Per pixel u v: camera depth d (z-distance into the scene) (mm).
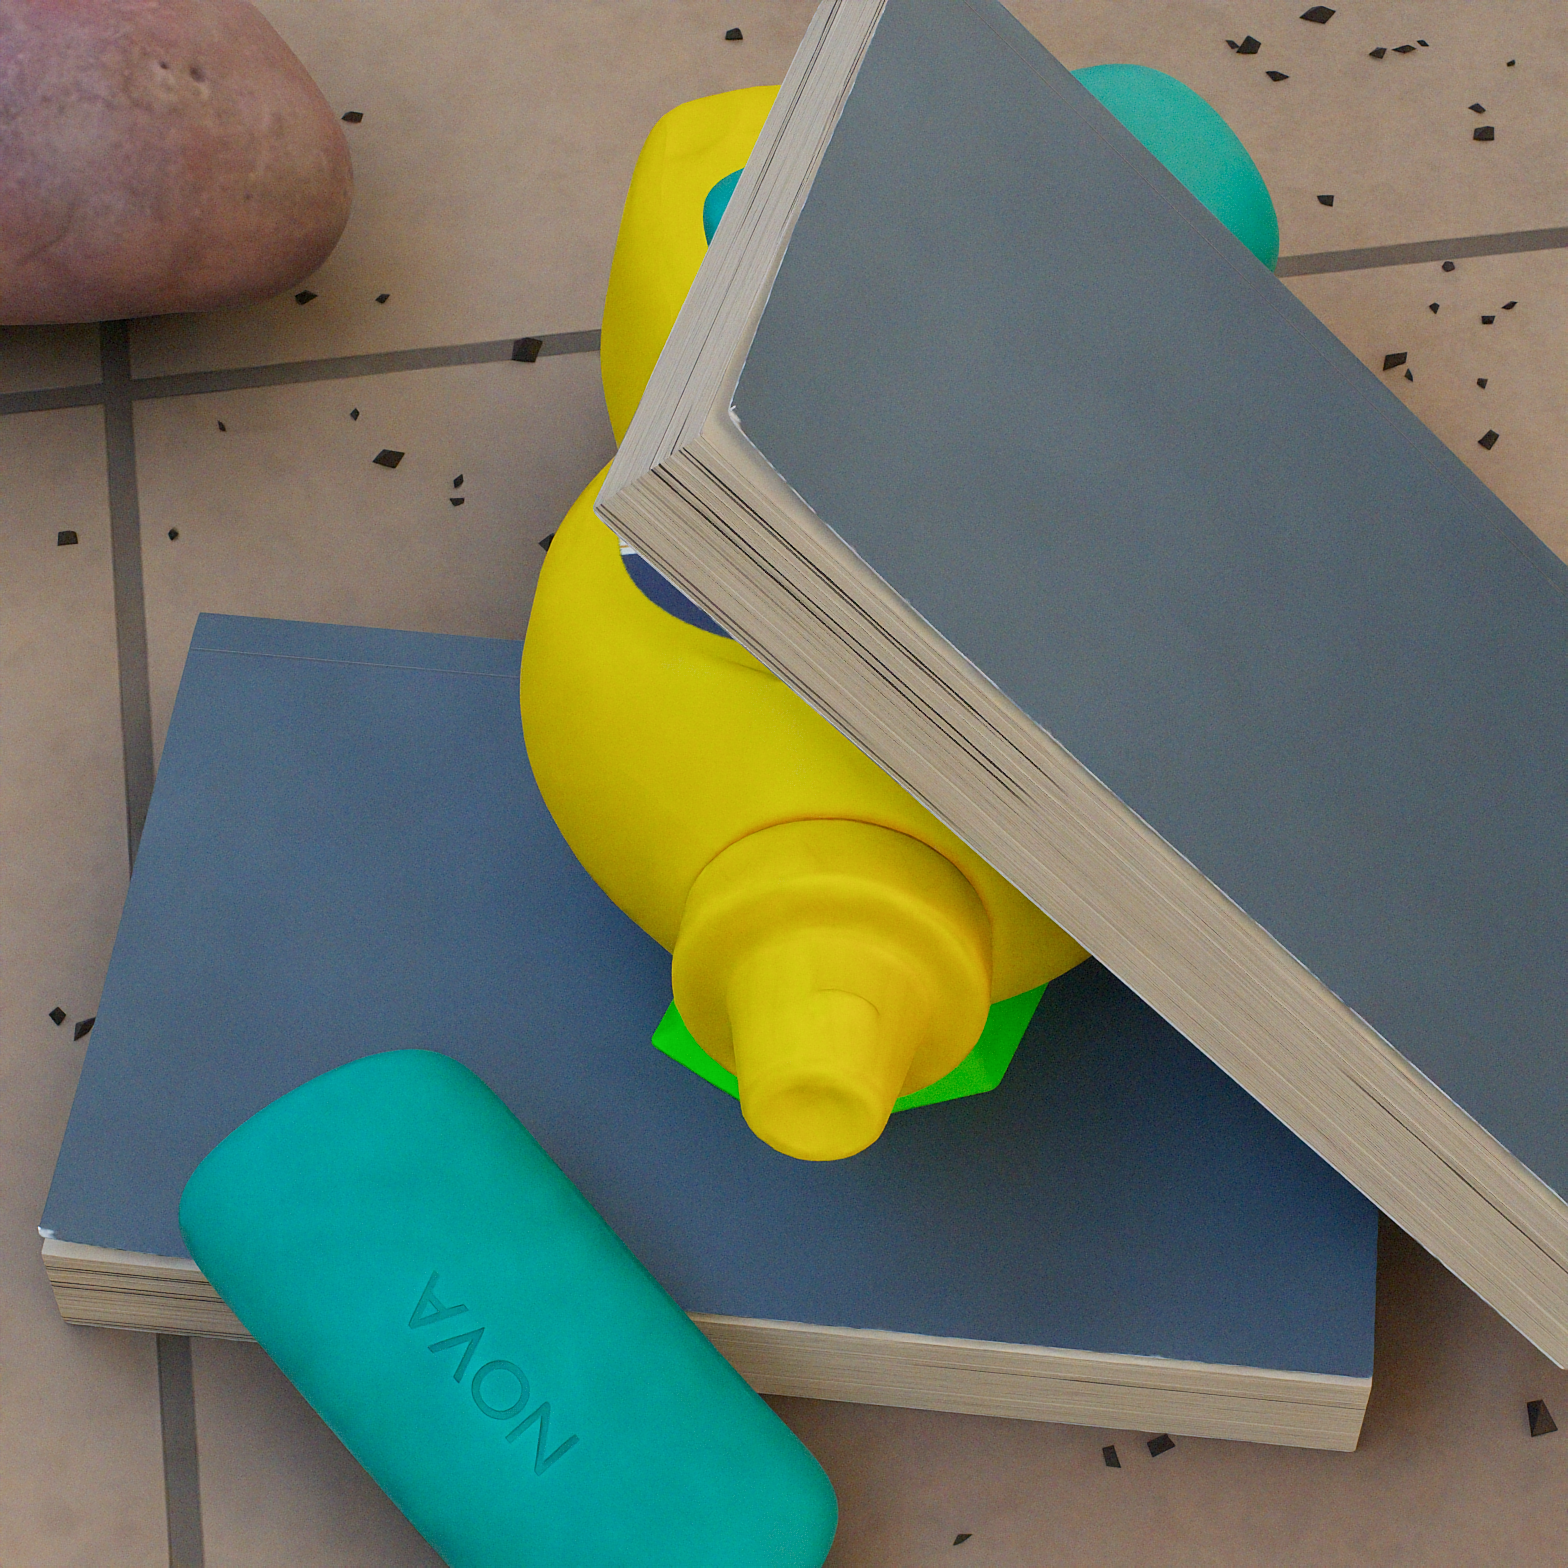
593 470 649
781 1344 544
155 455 651
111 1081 560
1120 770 489
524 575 637
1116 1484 549
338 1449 552
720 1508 518
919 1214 549
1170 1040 565
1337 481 550
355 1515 547
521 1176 527
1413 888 523
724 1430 521
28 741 619
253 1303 526
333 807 587
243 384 659
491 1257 522
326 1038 565
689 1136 556
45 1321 563
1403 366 661
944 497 487
